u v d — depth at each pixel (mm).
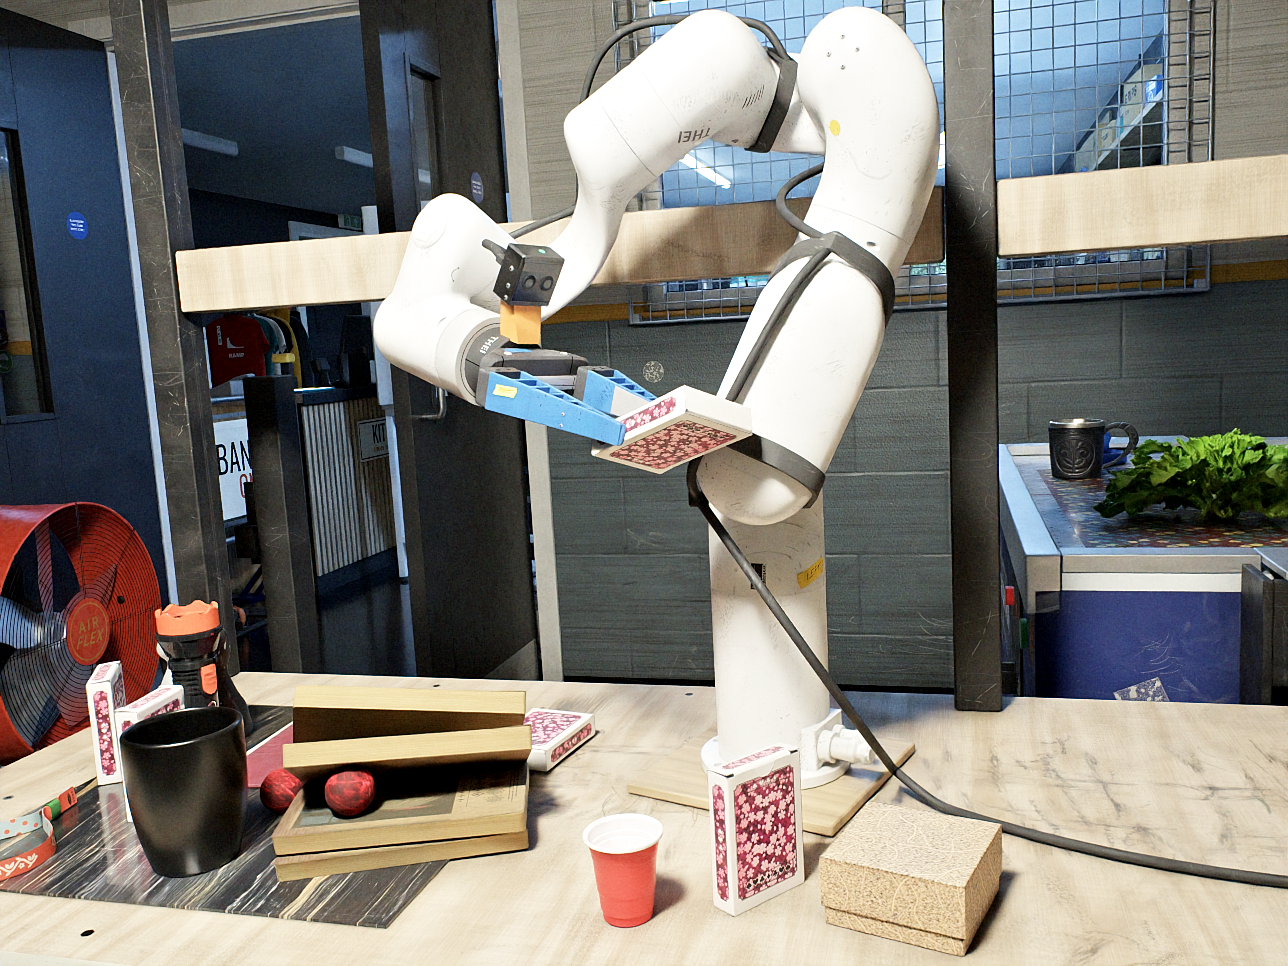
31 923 732
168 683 1082
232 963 669
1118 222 944
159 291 1198
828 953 645
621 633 3162
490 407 777
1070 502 1704
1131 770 881
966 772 894
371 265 1133
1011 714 1021
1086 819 799
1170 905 678
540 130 3014
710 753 912
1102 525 1502
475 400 786
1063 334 2739
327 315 11436
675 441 734
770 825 705
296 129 5892
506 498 3022
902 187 797
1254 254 2604
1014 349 2774
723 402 718
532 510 3164
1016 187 961
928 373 2837
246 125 5730
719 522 791
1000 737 966
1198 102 2590
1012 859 746
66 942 705
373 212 4885
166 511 3601
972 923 642
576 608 3188
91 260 3256
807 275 742
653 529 3092
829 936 663
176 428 1218
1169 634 1215
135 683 2953
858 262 752
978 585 1014
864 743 848
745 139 941
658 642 3136
